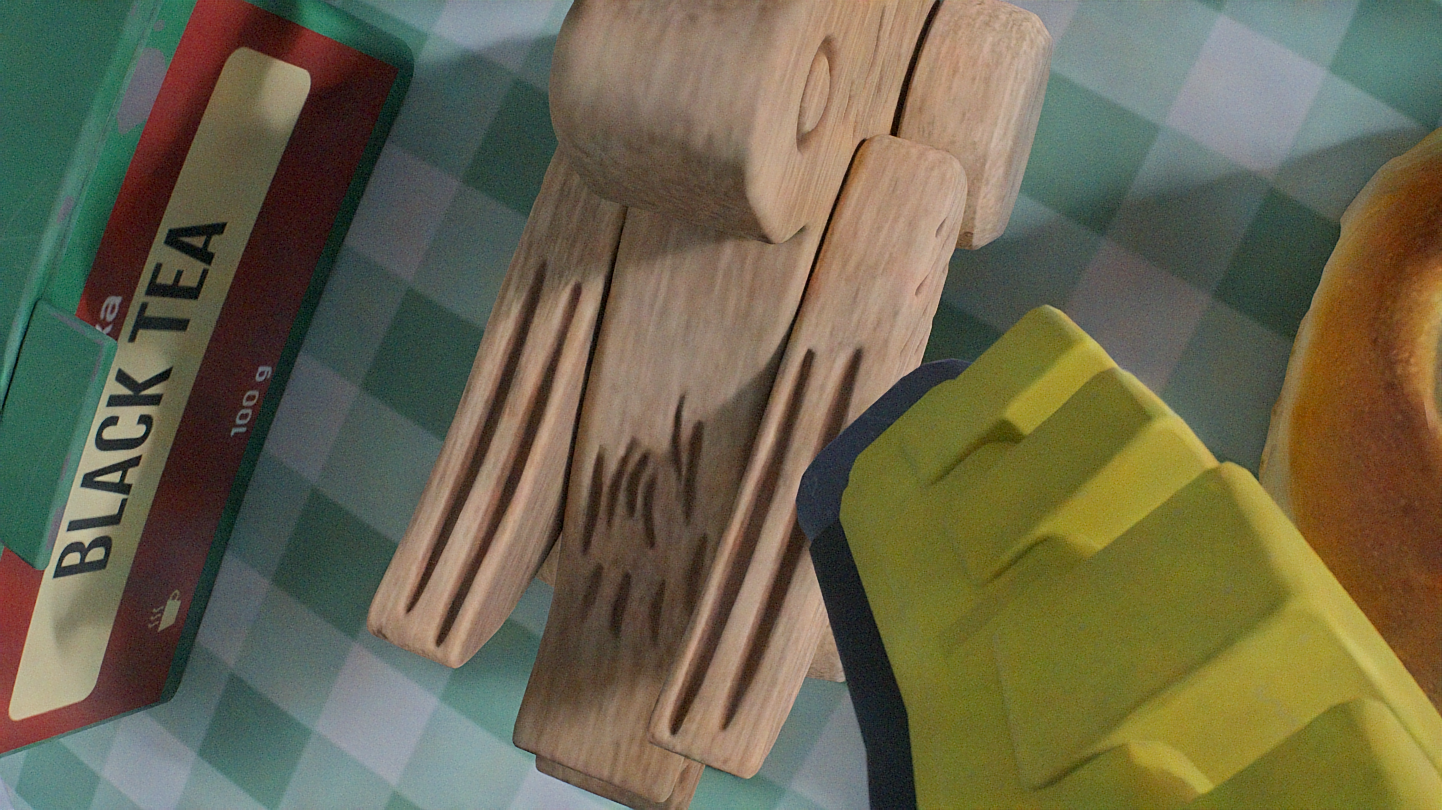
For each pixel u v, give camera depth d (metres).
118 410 0.181
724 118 0.110
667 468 0.150
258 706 0.229
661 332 0.147
